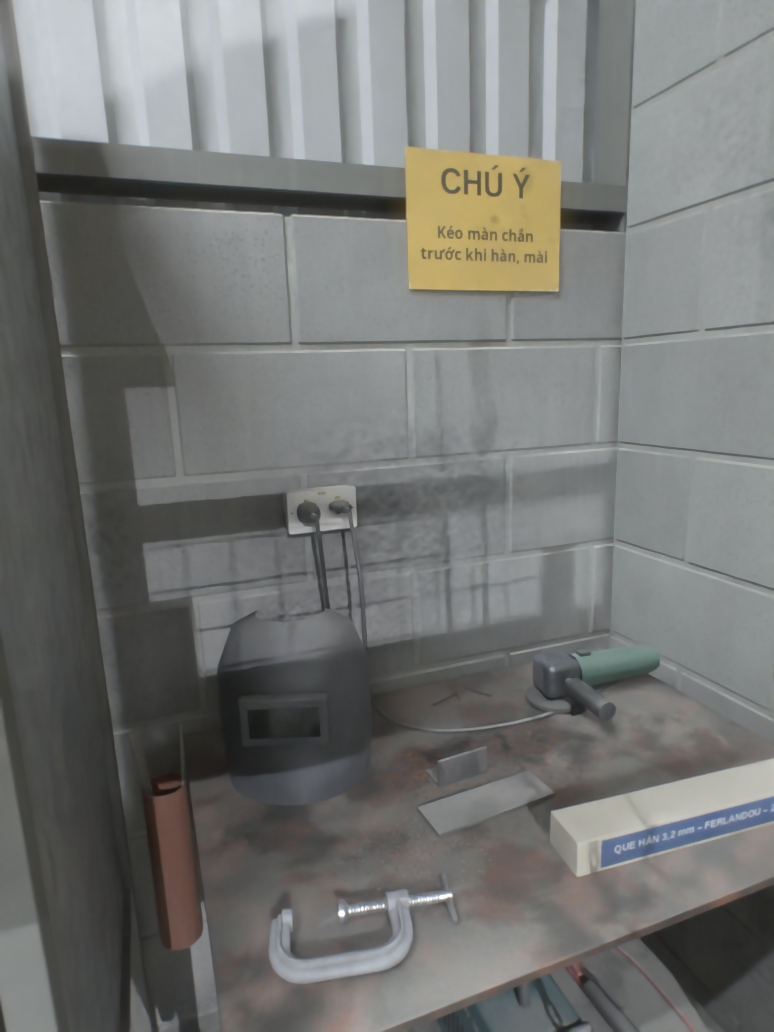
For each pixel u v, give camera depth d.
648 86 1.153
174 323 0.996
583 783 0.913
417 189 1.082
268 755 0.870
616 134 1.237
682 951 1.307
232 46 1.044
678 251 1.129
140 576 1.049
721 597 1.122
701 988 1.268
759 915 1.120
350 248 1.067
